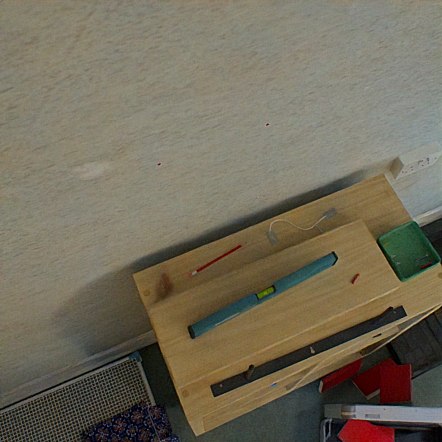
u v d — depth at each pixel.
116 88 0.767
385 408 1.599
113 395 1.992
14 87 0.682
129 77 0.759
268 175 1.248
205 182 1.143
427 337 2.090
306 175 1.345
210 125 0.958
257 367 1.214
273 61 0.871
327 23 0.843
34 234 1.026
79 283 1.328
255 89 0.919
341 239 1.319
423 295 1.299
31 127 0.762
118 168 0.952
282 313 1.235
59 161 0.860
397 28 0.939
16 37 0.617
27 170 0.844
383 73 1.059
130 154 0.929
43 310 1.382
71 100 0.749
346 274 1.279
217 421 1.833
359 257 1.299
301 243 1.312
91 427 1.815
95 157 0.893
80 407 1.970
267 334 1.213
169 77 0.796
